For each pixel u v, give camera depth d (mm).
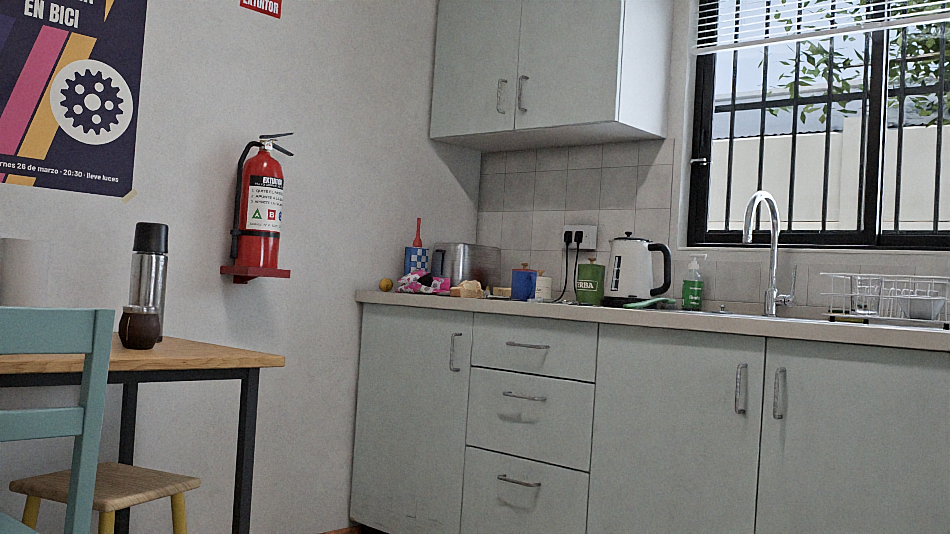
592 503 2319
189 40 2501
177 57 2475
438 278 2913
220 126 2587
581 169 3132
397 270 3147
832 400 1913
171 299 2485
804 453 1947
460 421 2657
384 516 2858
